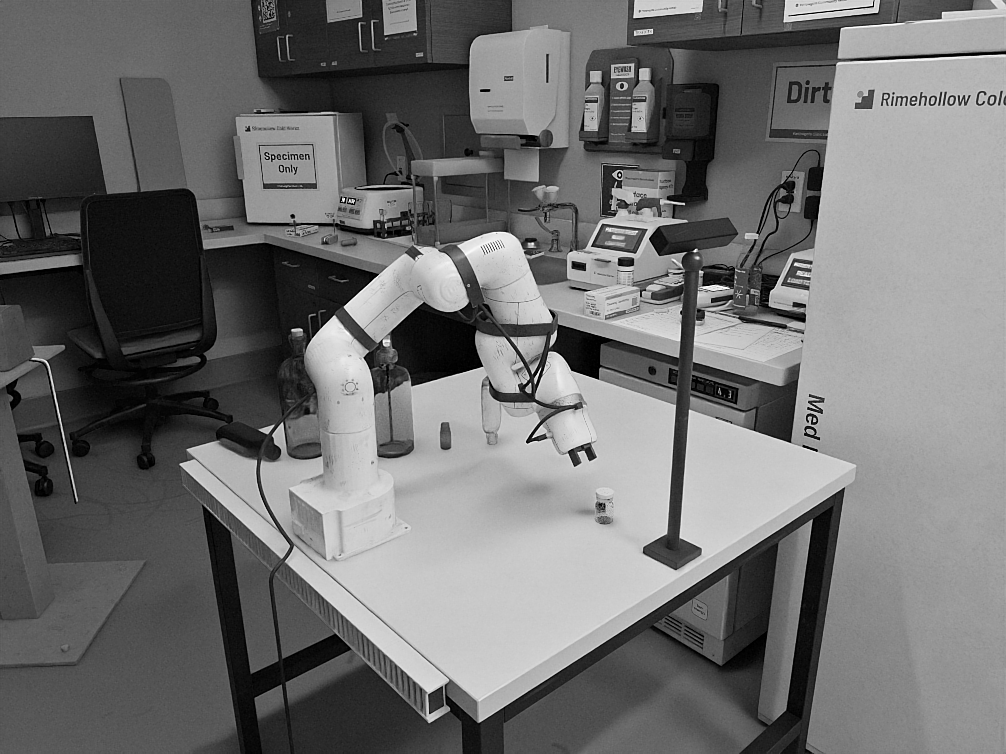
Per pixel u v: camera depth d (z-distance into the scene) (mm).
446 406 1660
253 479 1339
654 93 2472
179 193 2965
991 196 1201
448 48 2793
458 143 3351
